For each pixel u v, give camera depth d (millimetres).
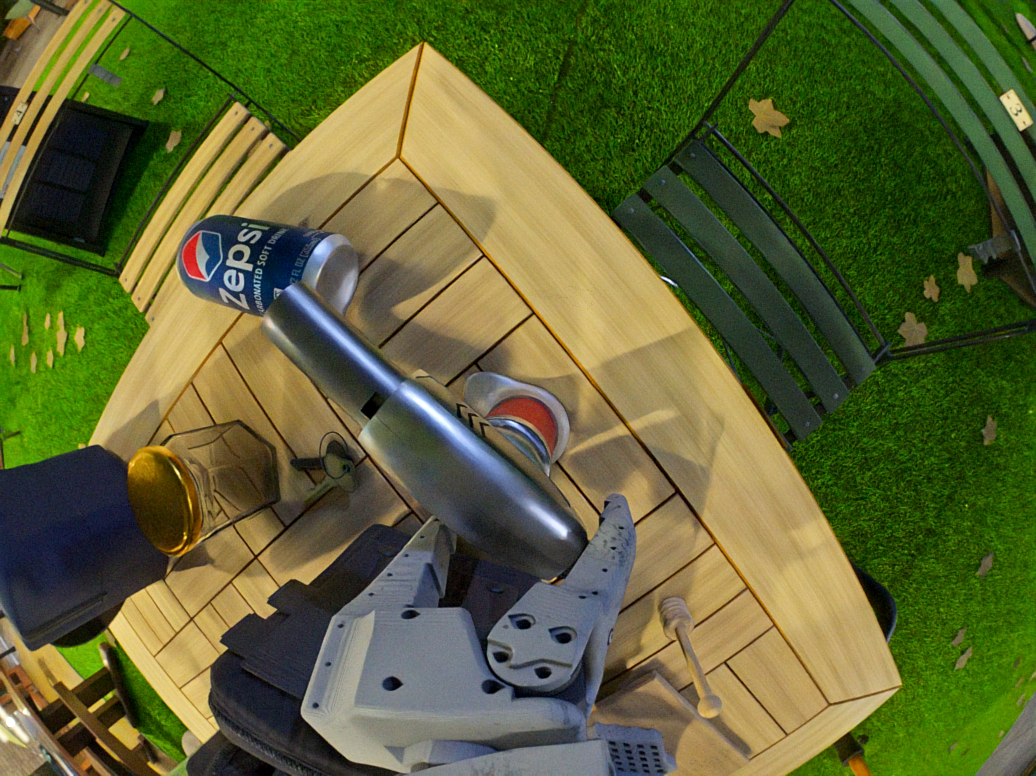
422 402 134
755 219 492
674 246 519
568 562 142
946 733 970
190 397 304
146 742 1363
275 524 304
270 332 133
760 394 985
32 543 159
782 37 889
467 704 76
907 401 936
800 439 526
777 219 948
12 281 1241
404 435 131
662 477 276
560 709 75
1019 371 867
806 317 960
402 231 279
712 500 274
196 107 1061
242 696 114
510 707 75
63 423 1225
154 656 344
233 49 1034
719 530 275
